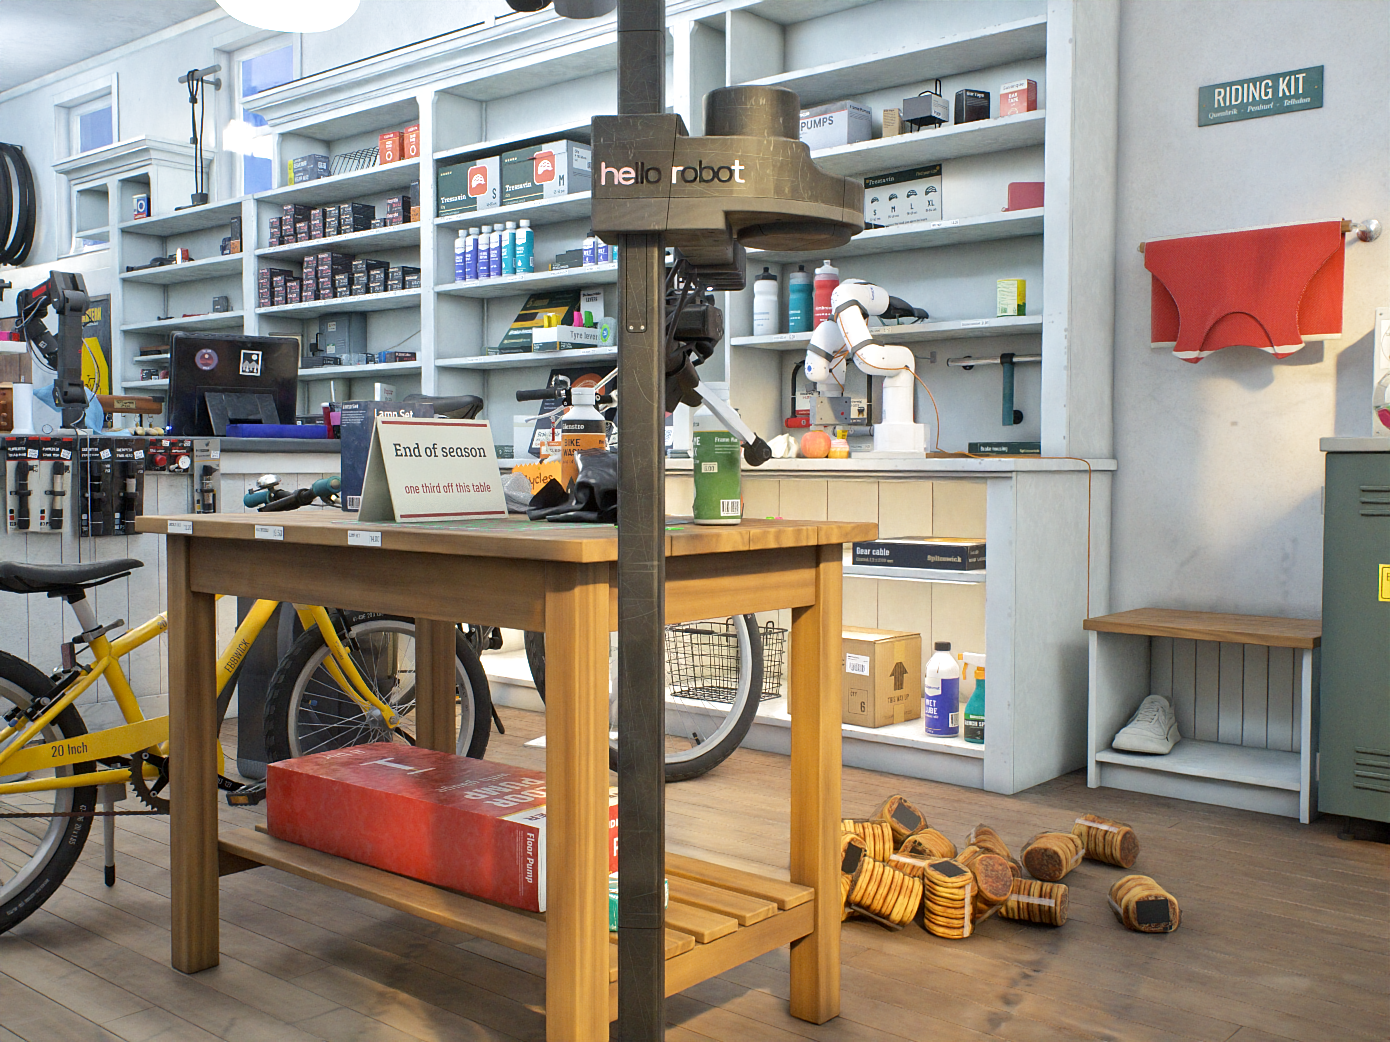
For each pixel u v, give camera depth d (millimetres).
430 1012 2014
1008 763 3324
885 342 4121
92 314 7241
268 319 5998
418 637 2534
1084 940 2322
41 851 2389
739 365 4253
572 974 1593
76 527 3929
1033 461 3328
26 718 2379
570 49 4615
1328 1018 2005
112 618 4017
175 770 2167
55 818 2416
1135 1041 1921
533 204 4762
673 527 1813
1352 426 3328
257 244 5948
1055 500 3469
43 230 7779
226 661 2697
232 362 4666
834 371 3839
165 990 2100
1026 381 3867
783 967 2194
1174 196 3592
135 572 4066
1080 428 3566
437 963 2210
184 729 2145
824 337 3781
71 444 3860
